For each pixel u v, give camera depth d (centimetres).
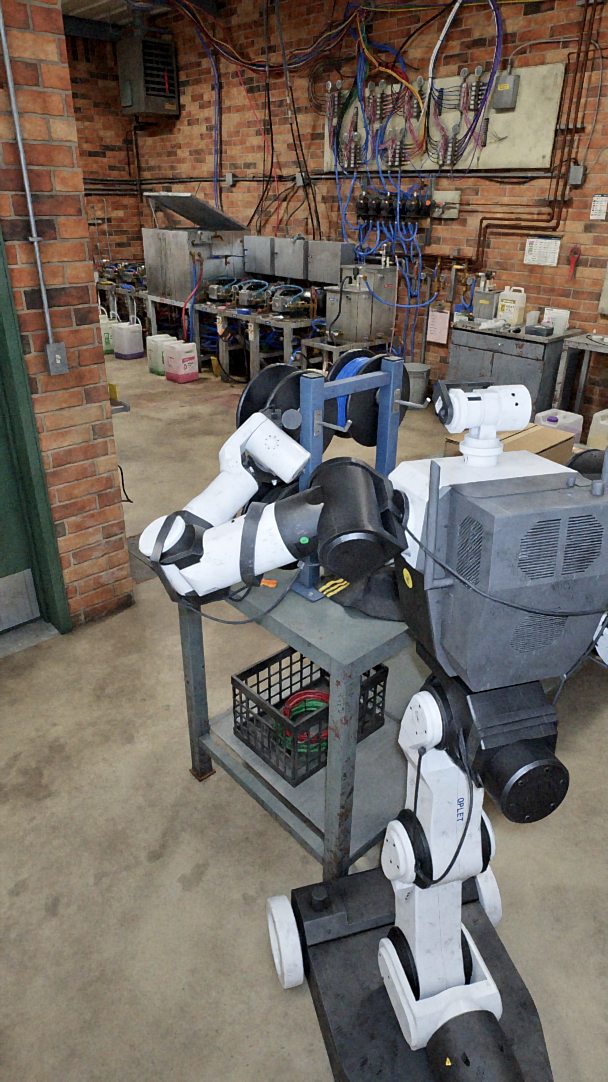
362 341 609.7
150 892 188.7
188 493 438.3
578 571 92.9
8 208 225.8
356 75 579.2
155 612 314.1
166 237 696.9
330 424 148.4
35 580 297.5
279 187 700.6
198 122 764.4
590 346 461.9
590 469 103.2
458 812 122.3
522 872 195.6
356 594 163.3
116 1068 150.8
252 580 96.4
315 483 94.8
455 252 566.1
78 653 285.6
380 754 210.7
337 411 162.3
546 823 211.0
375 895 168.2
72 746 237.8
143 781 224.1
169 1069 150.7
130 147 871.8
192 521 104.0
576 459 108.8
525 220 508.6
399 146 570.8
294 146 628.5
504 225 522.0
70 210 239.4
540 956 174.1
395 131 573.6
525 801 95.5
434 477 85.3
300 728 189.6
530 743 97.4
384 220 607.5
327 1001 148.0
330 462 94.1
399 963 139.2
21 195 227.1
